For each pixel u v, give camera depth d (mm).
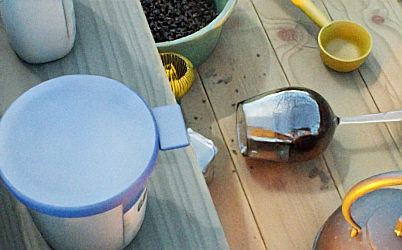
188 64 1049
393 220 928
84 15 773
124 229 614
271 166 1113
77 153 573
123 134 581
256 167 1112
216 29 1142
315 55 1212
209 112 1158
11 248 648
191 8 1247
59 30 712
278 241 1055
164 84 732
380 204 945
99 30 764
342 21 1193
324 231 970
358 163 1116
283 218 1072
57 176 564
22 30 701
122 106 594
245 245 1052
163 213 665
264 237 1058
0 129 581
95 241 609
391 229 922
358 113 1158
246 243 1054
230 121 1151
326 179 1103
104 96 599
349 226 938
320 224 1068
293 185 1098
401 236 917
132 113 589
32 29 700
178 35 1191
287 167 1112
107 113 591
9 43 756
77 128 584
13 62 744
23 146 576
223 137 1139
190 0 1236
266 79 1189
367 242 919
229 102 1167
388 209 937
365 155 1122
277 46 1220
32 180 561
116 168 567
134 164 566
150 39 758
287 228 1065
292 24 1242
